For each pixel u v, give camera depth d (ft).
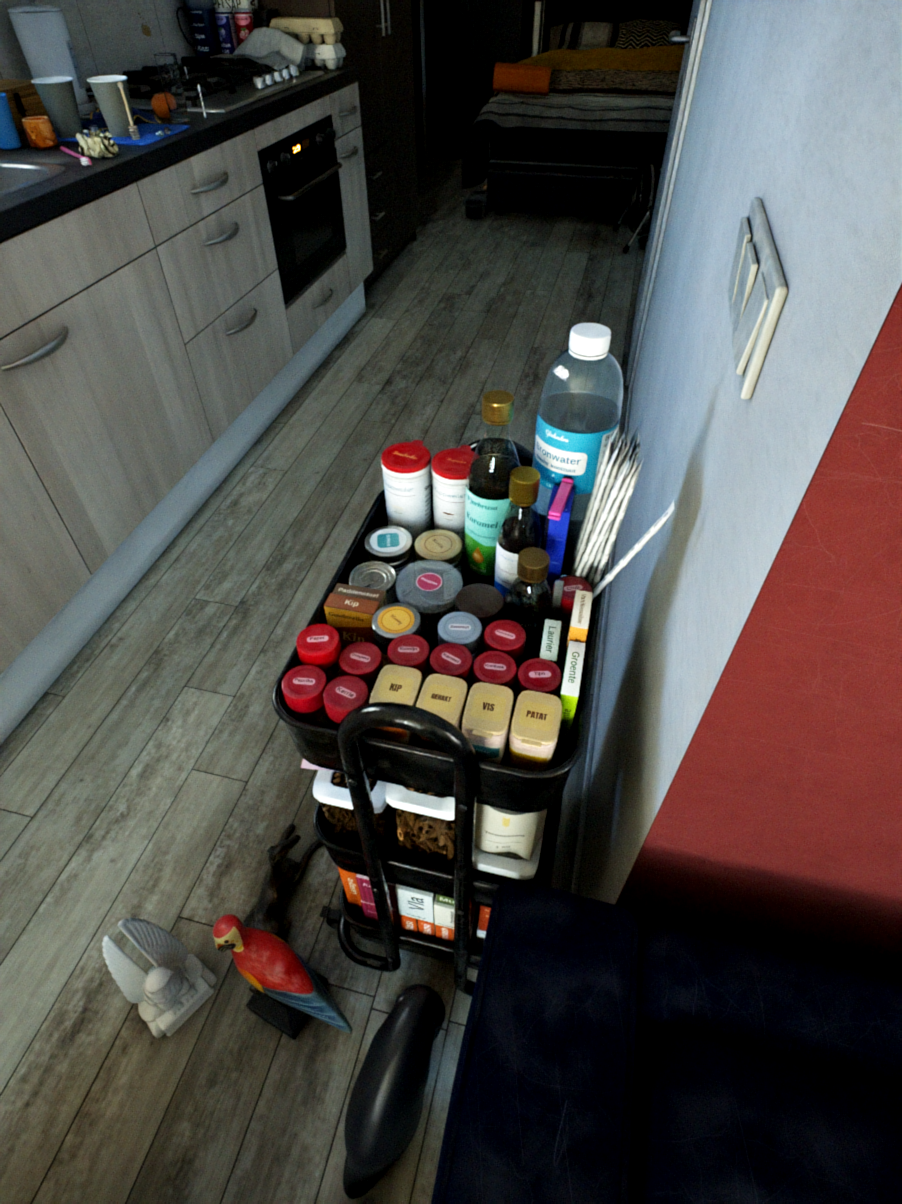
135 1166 3.158
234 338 6.555
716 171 3.195
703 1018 1.677
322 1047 3.492
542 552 2.232
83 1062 3.452
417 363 9.082
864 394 0.962
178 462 6.006
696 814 1.841
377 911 2.862
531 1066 1.576
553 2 16.112
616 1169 1.456
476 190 15.240
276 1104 3.323
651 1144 1.508
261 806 4.464
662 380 4.188
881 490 1.057
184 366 5.856
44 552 4.666
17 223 4.008
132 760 4.719
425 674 2.273
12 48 5.806
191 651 5.437
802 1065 1.641
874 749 1.481
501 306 10.463
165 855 4.229
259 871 4.153
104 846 4.273
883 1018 1.648
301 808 4.452
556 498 2.251
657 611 2.605
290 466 7.333
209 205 5.817
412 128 11.341
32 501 4.490
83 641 5.456
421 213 13.998
